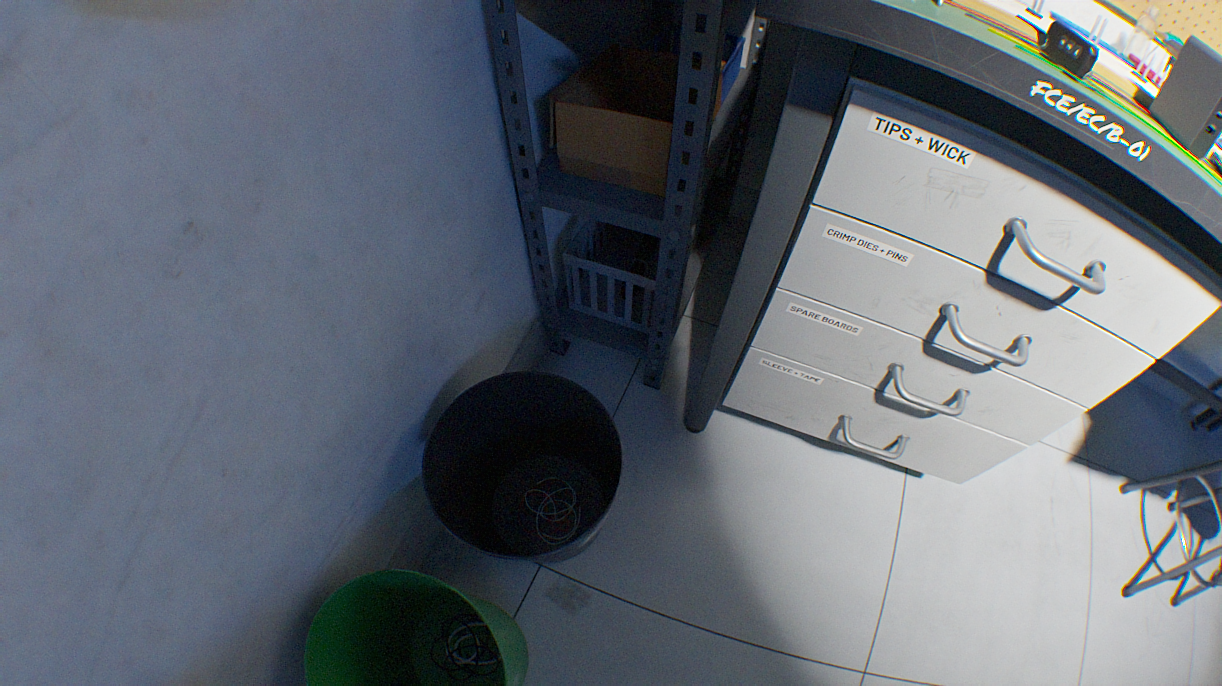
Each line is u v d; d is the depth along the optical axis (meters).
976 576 0.637
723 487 0.783
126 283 0.193
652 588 0.686
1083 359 0.313
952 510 0.720
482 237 0.600
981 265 0.314
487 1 0.382
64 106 0.117
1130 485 0.643
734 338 0.568
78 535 0.171
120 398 0.204
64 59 0.104
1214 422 0.676
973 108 0.239
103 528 0.192
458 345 0.639
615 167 0.555
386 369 0.499
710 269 1.080
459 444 0.629
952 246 0.317
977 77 0.186
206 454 0.285
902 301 0.388
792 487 0.776
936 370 0.433
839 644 0.606
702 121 0.416
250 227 0.277
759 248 0.437
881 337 0.436
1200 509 0.570
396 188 0.415
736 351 0.587
